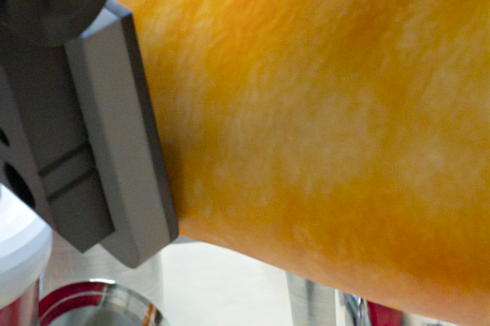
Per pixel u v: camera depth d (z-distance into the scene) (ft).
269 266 2.880
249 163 0.407
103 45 0.370
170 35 0.438
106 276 2.276
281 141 0.394
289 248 0.417
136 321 1.879
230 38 0.419
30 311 1.429
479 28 0.362
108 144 0.394
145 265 2.350
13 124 0.385
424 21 0.375
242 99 0.407
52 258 2.241
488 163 0.354
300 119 0.388
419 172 0.367
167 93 0.437
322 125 0.382
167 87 0.437
